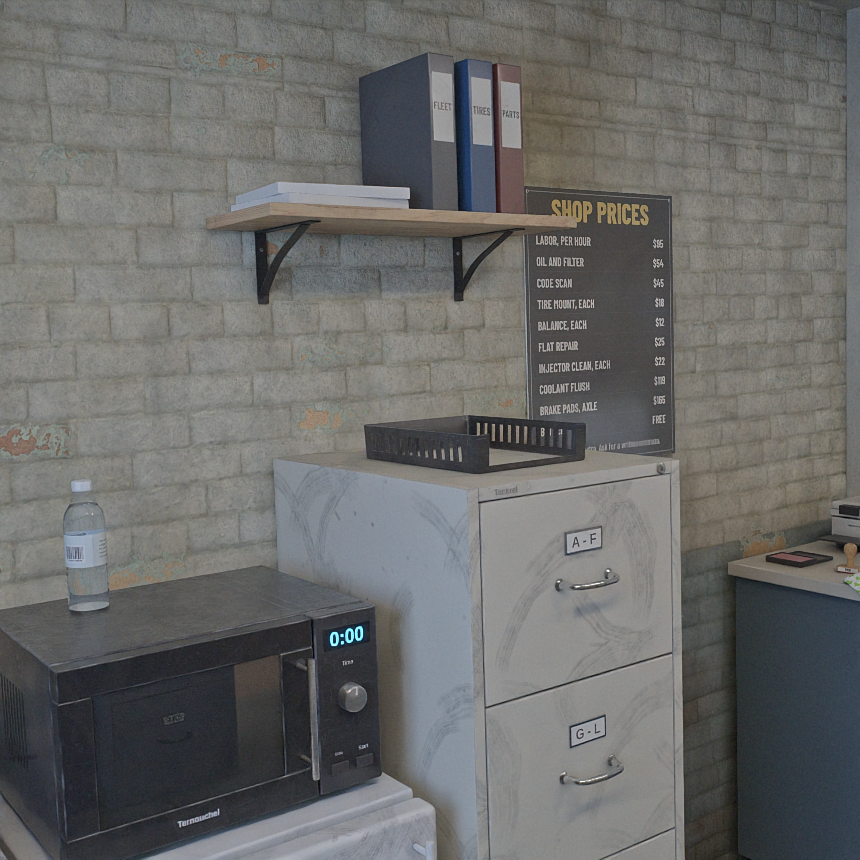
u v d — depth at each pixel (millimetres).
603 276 2598
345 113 2161
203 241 1994
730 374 2909
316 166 2129
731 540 2943
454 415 2363
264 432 2091
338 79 2146
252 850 1502
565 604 1723
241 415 2060
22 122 1796
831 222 3140
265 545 2108
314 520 1978
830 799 2697
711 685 2925
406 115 2038
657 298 2714
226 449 2045
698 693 2895
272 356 2091
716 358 2869
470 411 2388
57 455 1859
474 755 1629
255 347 2068
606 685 1788
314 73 2114
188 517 2009
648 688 1849
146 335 1941
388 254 2238
